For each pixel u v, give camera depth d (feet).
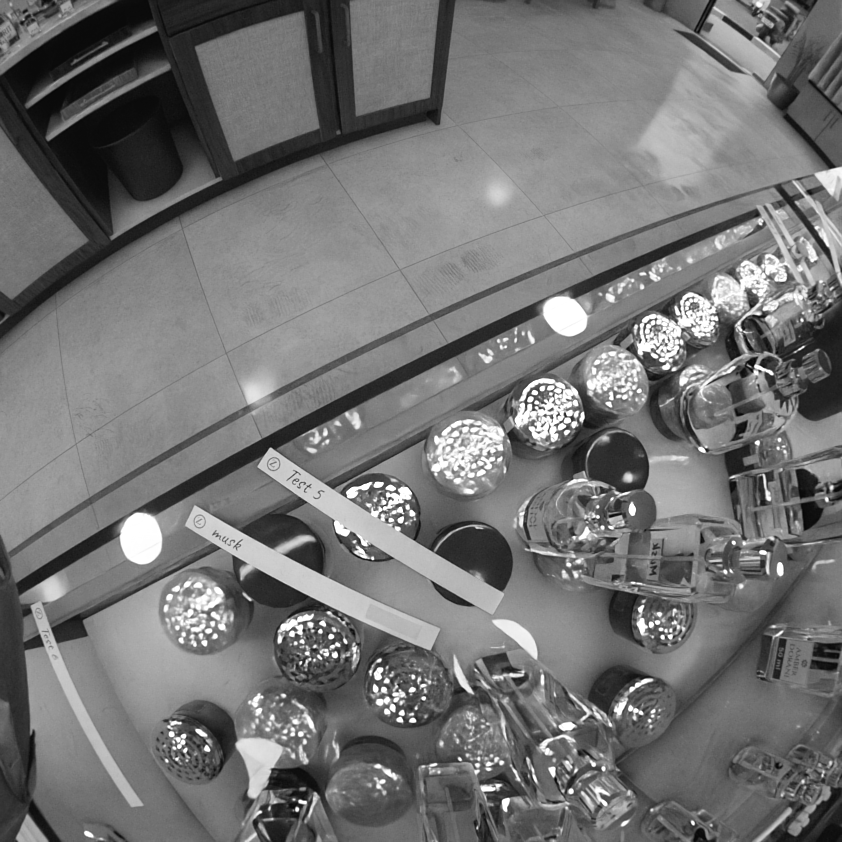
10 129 1.759
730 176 5.247
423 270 4.154
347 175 4.493
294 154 4.404
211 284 3.991
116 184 3.926
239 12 2.247
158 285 3.964
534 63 5.645
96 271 3.992
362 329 3.931
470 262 4.219
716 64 7.184
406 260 4.178
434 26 3.281
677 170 5.063
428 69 3.859
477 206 4.454
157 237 4.144
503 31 6.024
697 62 6.911
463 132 4.846
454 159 4.668
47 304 3.847
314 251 4.154
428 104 4.375
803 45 4.533
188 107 2.948
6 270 2.922
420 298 4.060
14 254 2.864
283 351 3.826
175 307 3.899
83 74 2.414
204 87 2.806
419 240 4.261
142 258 4.056
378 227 4.282
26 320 3.776
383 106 4.142
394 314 3.994
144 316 3.855
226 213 4.264
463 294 4.103
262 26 2.516
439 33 3.382
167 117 4.115
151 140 3.153
